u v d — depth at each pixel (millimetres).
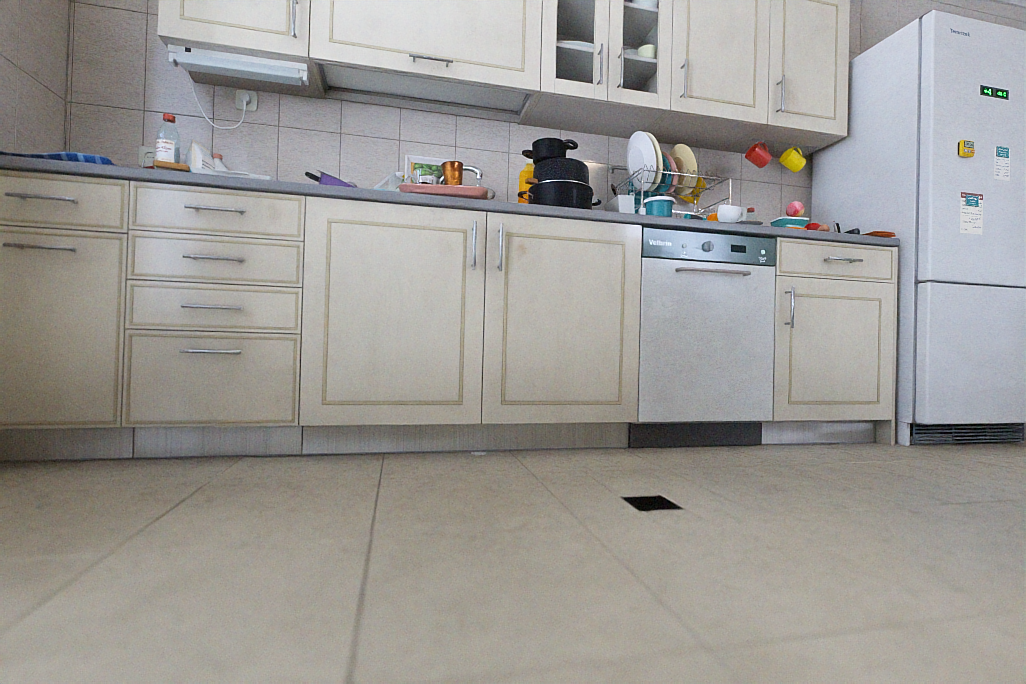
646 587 818
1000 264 2174
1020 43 2206
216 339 1561
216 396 1560
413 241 1700
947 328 2105
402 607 732
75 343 1476
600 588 806
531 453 1810
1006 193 2184
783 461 1785
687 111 2217
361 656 616
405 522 1080
